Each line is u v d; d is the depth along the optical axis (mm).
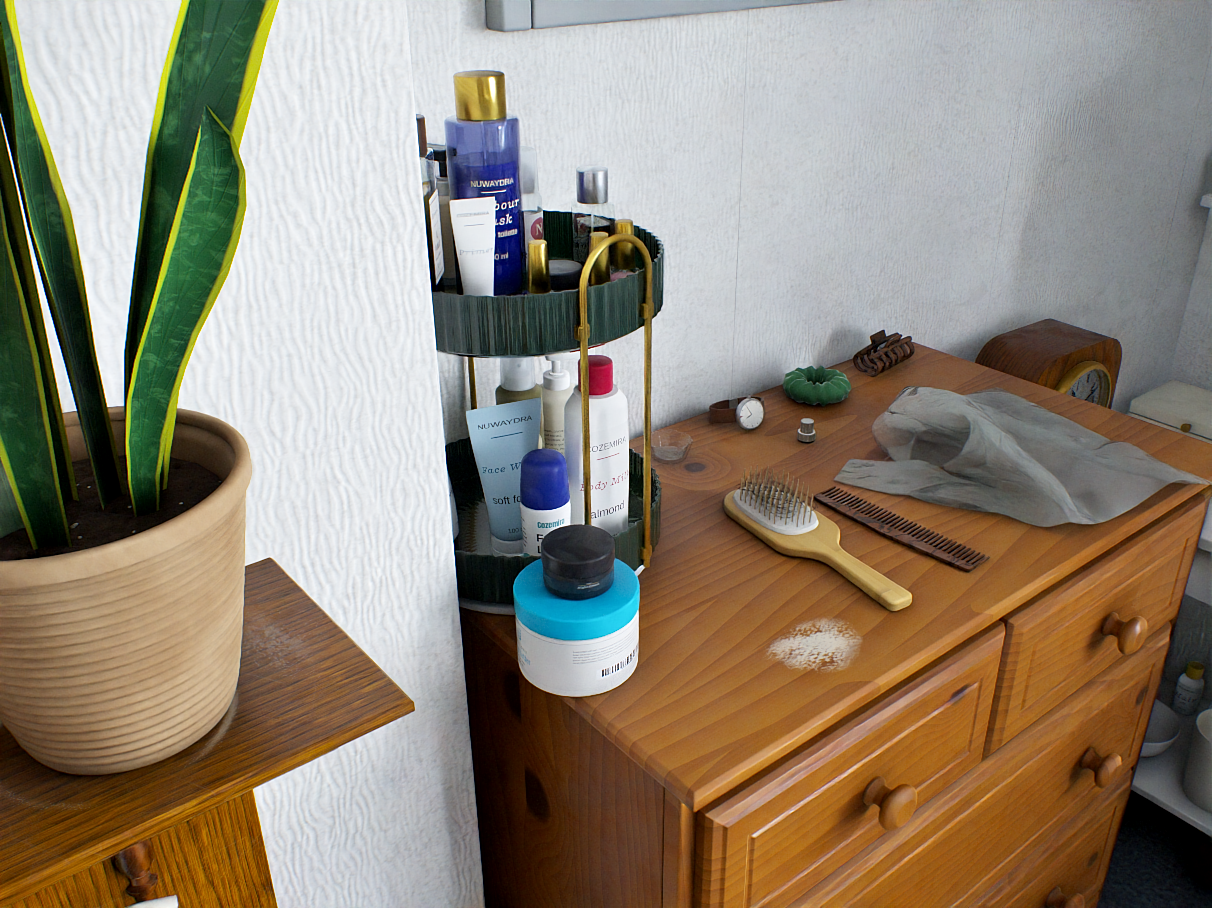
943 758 991
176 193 512
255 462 701
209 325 650
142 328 520
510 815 1038
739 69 1159
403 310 730
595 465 920
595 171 902
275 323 676
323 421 721
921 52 1333
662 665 867
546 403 1022
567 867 971
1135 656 1229
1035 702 1085
